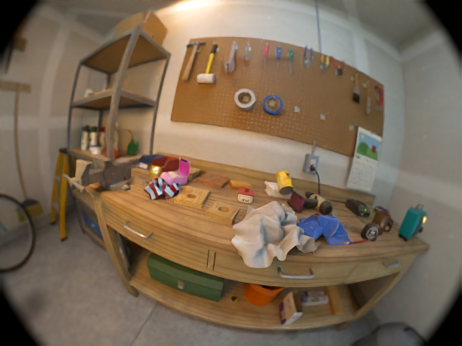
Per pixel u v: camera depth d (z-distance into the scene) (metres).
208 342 0.443
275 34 0.644
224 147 0.866
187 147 0.905
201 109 0.816
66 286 0.339
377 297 0.319
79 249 0.697
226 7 0.625
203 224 0.370
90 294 0.423
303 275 0.300
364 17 0.363
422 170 0.390
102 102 0.730
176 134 0.900
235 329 0.559
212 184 0.694
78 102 0.564
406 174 0.549
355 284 0.750
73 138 0.997
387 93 0.549
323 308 0.532
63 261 0.482
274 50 0.660
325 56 0.600
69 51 0.493
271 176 0.834
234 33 0.686
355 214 0.562
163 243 0.388
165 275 0.621
